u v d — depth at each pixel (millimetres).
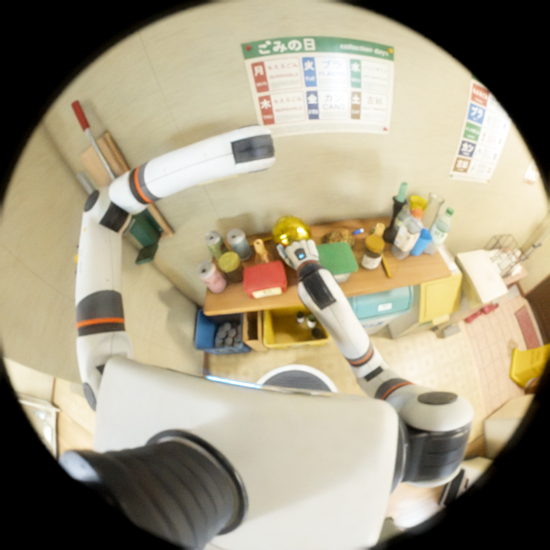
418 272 545
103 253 219
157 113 329
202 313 1308
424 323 890
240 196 627
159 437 88
